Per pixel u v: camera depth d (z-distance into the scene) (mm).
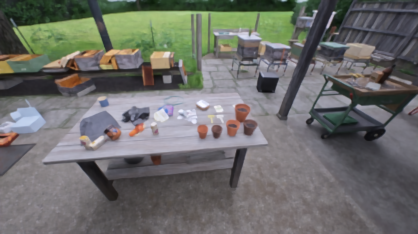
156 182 1664
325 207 1473
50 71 3188
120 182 1660
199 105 1446
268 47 4070
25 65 3085
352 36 5825
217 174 1749
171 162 1585
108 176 1450
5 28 4186
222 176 1729
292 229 1325
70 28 11359
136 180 1680
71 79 3245
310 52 1934
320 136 2275
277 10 38407
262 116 2672
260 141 1128
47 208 1443
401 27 4485
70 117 2606
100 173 1277
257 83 3576
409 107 2959
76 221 1359
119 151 1039
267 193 1577
